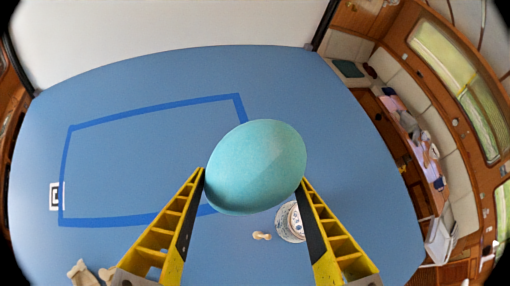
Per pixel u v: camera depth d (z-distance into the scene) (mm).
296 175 95
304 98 650
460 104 1072
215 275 291
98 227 269
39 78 339
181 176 407
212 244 333
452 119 1221
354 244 63
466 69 818
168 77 582
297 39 848
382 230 408
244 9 621
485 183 646
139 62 607
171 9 511
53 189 254
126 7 407
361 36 1845
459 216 903
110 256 239
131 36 530
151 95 523
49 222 191
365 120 667
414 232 408
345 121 632
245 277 301
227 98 574
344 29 1681
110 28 443
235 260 321
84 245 221
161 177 392
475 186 776
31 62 236
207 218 365
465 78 880
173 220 75
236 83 623
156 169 400
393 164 568
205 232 346
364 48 1955
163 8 492
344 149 554
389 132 1821
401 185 519
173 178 399
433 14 937
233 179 89
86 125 403
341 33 1685
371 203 458
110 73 546
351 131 609
